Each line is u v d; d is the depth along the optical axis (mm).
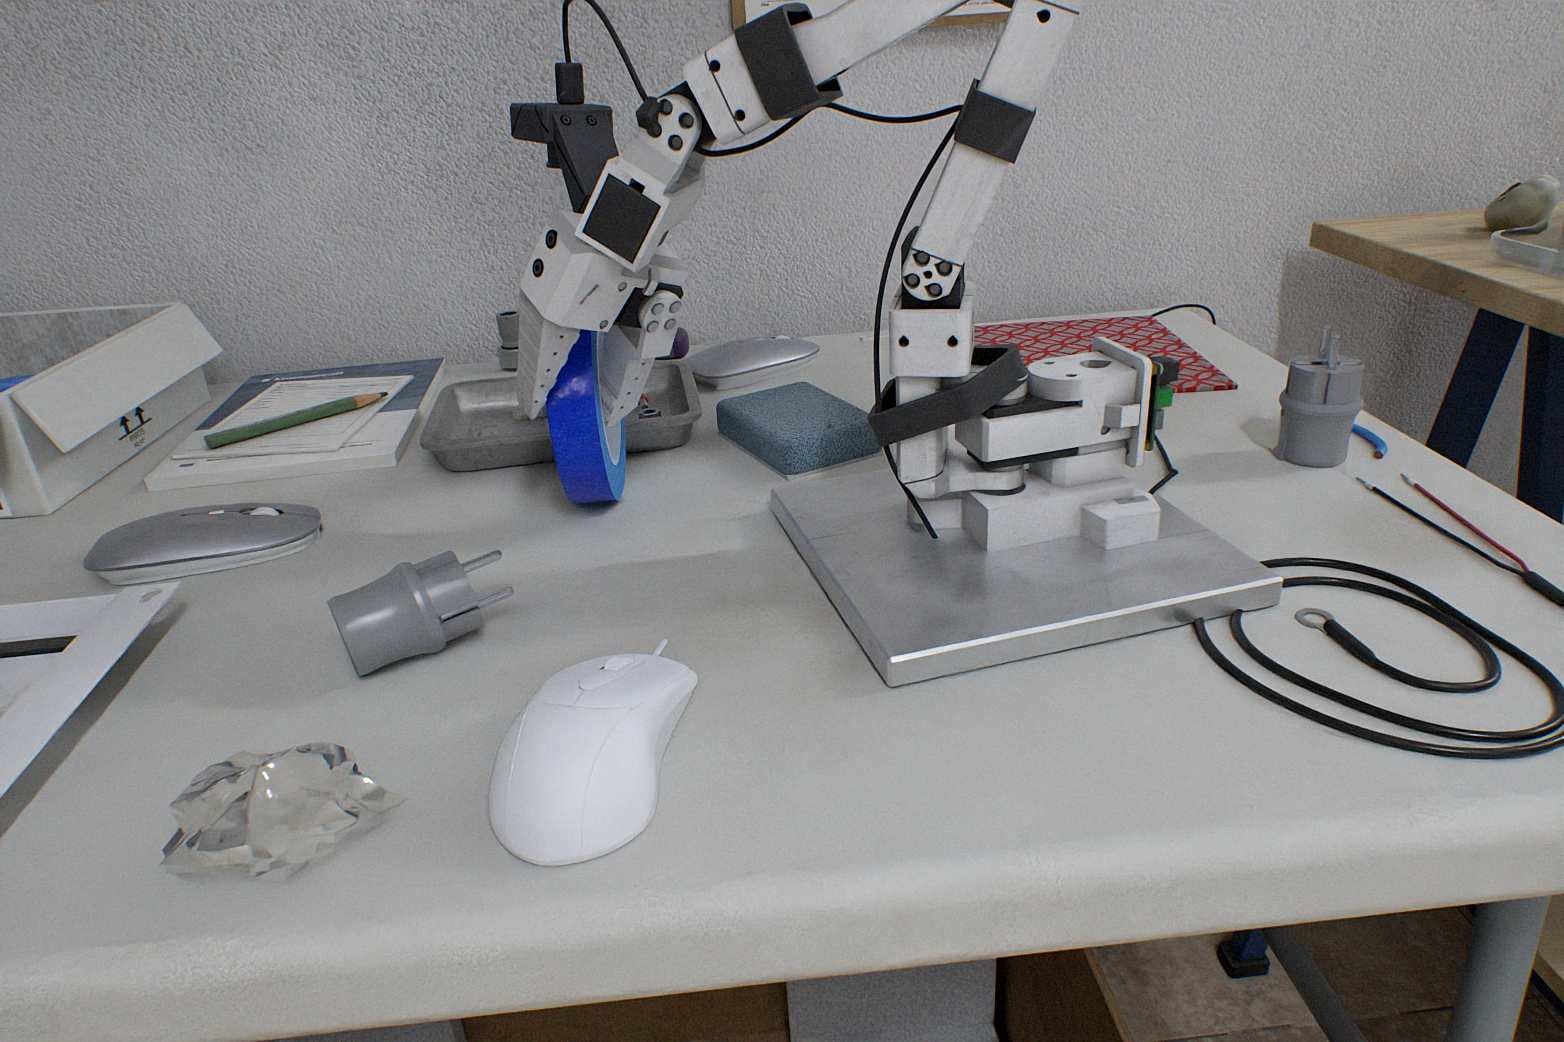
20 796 387
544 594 502
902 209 887
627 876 333
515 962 322
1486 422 1020
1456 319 972
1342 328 966
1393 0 851
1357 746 369
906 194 882
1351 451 598
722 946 327
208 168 828
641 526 563
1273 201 911
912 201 472
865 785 365
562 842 334
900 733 390
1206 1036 1104
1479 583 462
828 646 446
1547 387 895
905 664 411
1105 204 900
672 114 429
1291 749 369
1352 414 565
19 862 355
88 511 626
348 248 862
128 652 476
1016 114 401
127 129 812
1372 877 338
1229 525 525
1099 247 915
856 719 400
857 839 342
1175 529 493
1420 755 363
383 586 439
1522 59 879
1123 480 493
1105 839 336
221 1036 325
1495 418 1019
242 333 884
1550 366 886
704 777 374
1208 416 659
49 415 610
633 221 444
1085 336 815
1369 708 383
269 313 879
